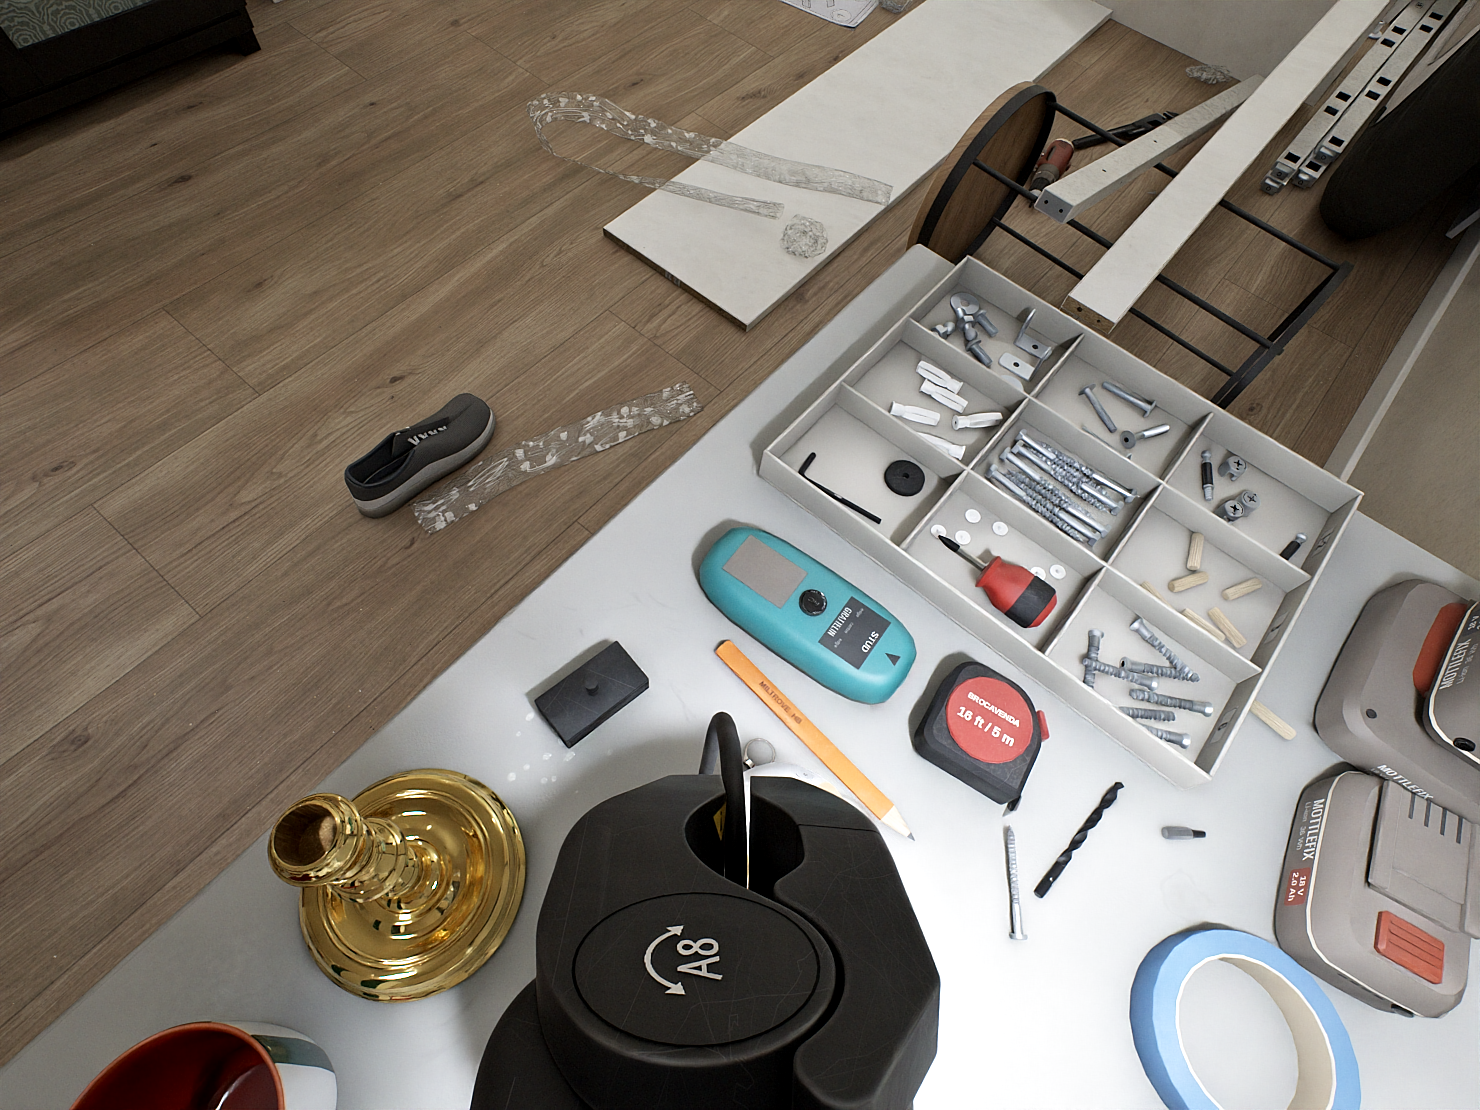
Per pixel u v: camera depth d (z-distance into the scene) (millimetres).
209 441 1421
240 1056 397
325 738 1198
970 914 462
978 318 670
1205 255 1857
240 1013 413
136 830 1120
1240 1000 452
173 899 1084
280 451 1423
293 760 1179
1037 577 532
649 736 496
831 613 511
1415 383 1512
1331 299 1819
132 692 1207
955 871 473
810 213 1787
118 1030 406
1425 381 1471
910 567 538
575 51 2035
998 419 620
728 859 215
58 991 1029
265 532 1347
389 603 1306
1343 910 434
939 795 493
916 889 466
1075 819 492
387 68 1944
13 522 1320
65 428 1410
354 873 335
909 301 687
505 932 434
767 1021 109
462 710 494
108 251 1605
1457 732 462
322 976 423
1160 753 493
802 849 161
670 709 505
